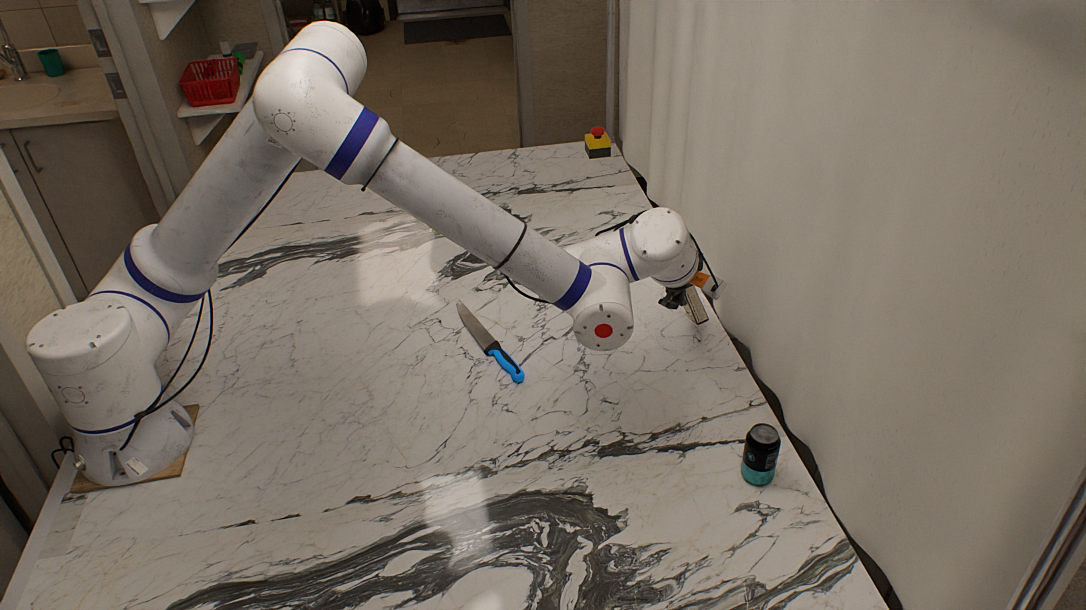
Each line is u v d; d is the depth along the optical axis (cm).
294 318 177.4
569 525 128.6
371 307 179.9
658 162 207.5
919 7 91.6
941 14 87.8
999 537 88.8
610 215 210.5
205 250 136.0
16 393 145.3
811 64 117.2
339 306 180.6
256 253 200.6
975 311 89.0
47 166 270.8
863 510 120.0
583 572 121.3
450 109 469.3
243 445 145.7
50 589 122.0
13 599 121.1
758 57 134.8
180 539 128.9
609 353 163.8
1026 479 83.2
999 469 87.9
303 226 211.1
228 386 159.3
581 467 138.7
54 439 153.1
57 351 123.2
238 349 169.0
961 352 92.7
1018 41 76.5
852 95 106.9
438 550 125.5
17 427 149.9
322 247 202.0
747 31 139.9
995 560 90.1
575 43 325.7
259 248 202.6
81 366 124.5
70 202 279.7
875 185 106.4
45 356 122.8
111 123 266.0
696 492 133.3
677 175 192.7
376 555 125.1
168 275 137.4
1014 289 82.6
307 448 144.6
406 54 553.8
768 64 131.8
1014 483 85.1
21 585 123.1
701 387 154.5
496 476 137.6
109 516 133.2
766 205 142.9
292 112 105.6
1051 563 77.3
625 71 227.5
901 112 98.1
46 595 121.1
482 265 192.6
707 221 176.5
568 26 321.0
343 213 216.2
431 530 128.7
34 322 152.1
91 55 294.0
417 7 631.1
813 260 126.3
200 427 150.0
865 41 102.0
